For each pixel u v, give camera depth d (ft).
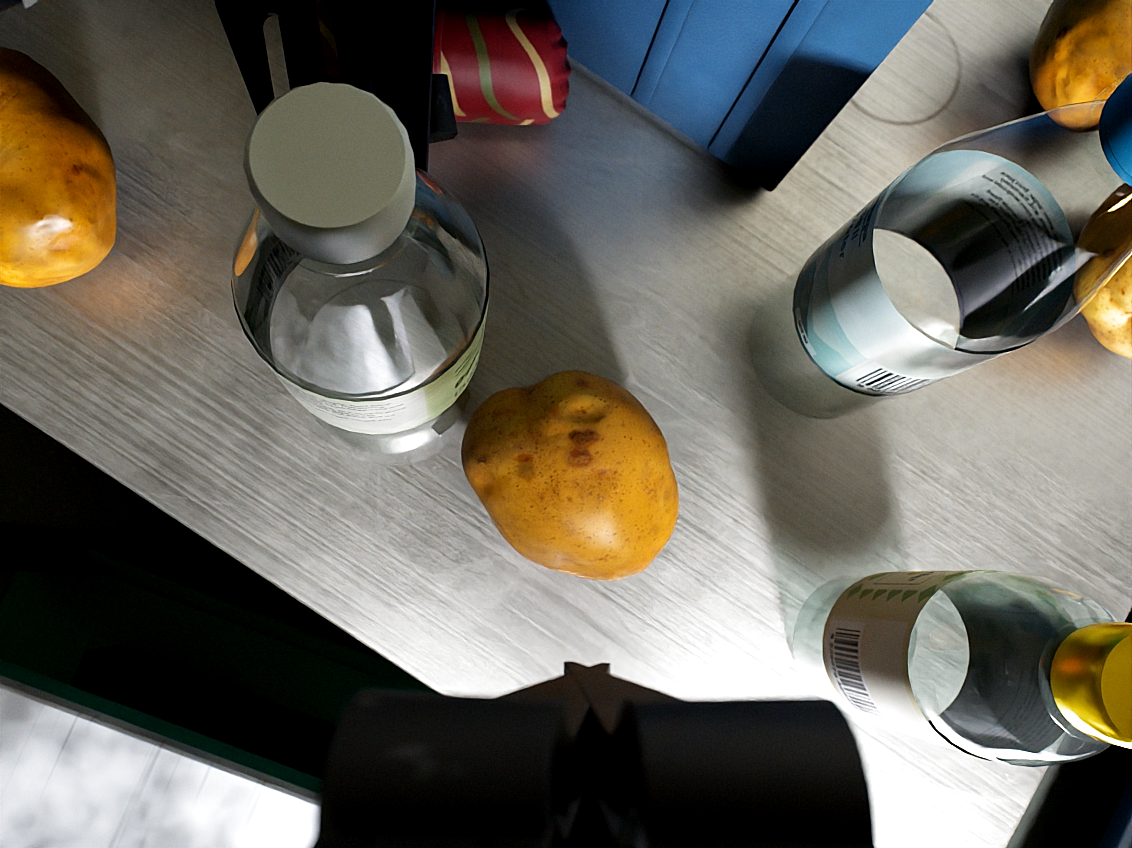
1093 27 1.285
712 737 0.273
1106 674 0.765
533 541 1.128
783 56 1.108
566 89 1.257
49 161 1.080
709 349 1.368
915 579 1.076
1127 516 1.406
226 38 1.350
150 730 1.435
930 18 1.483
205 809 1.357
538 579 1.295
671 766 0.267
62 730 1.350
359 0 0.913
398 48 0.911
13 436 3.999
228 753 1.475
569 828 0.324
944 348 0.957
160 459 1.260
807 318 1.138
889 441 1.380
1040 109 1.483
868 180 1.433
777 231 1.405
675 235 1.386
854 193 1.427
